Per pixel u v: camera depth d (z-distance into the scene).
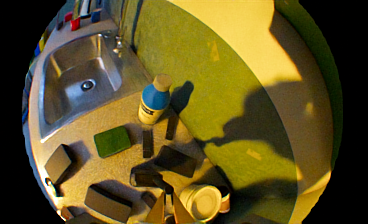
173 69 0.300
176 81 0.315
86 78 0.413
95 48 0.423
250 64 0.153
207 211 0.215
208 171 0.350
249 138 0.218
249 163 0.243
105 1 0.466
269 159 0.191
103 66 0.490
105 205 0.142
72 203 0.100
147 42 0.326
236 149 0.261
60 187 0.099
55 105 0.238
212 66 0.211
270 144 0.180
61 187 0.102
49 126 0.145
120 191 0.203
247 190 0.288
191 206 0.198
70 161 0.143
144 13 0.261
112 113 0.283
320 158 0.071
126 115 0.303
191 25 0.190
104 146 0.212
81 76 0.399
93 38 0.360
